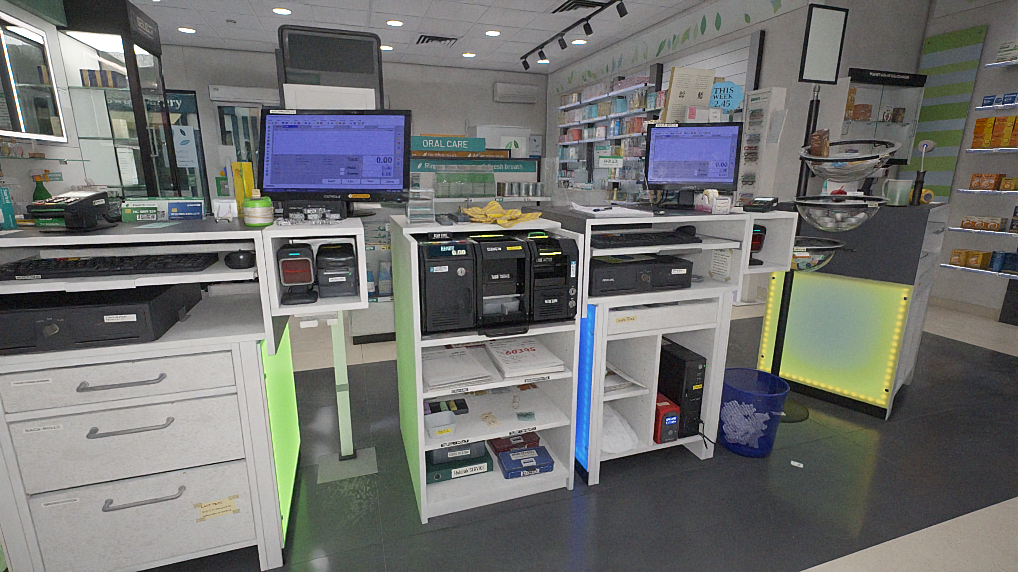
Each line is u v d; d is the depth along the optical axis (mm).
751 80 4360
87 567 1228
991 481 1806
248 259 1229
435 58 7502
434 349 1839
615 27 5850
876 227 2156
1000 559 1443
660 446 1837
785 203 2418
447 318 1414
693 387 1828
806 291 2410
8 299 1156
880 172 2570
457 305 1415
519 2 5000
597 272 1577
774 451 1987
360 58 1751
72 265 1155
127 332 1133
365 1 5001
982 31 3765
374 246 3063
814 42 1976
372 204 1741
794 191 4092
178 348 1183
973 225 3779
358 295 1375
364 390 2515
